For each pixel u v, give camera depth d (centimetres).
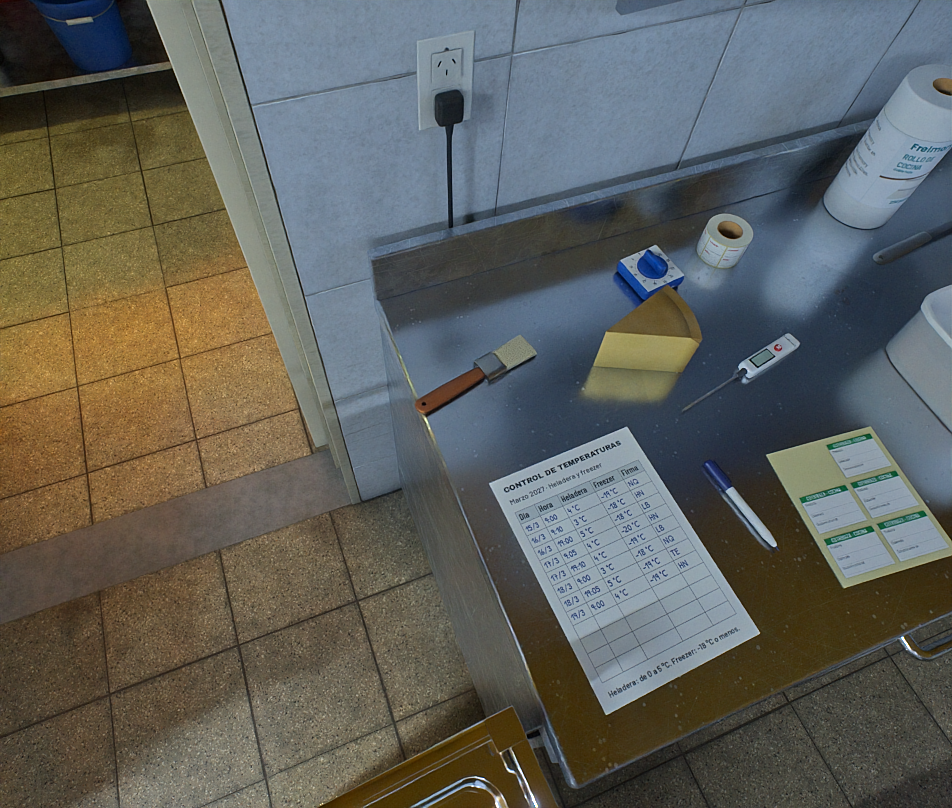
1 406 186.7
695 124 99.0
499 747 56.3
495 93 80.5
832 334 97.1
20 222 223.2
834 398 91.2
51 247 218.0
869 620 75.7
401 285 96.1
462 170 89.2
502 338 94.6
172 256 217.8
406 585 164.5
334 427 136.0
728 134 103.8
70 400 188.4
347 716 148.8
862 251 106.1
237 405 189.4
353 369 120.1
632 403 89.7
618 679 71.3
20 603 159.2
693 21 82.7
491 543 78.8
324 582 164.1
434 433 86.2
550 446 85.8
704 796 143.3
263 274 119.2
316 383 119.8
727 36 86.8
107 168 238.3
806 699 154.1
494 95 80.7
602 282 100.7
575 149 93.8
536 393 90.0
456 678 153.7
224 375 194.5
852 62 100.6
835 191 108.2
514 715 57.6
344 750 145.3
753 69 93.7
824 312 99.2
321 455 182.1
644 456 85.4
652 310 87.4
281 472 179.1
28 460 178.4
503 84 79.8
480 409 88.4
